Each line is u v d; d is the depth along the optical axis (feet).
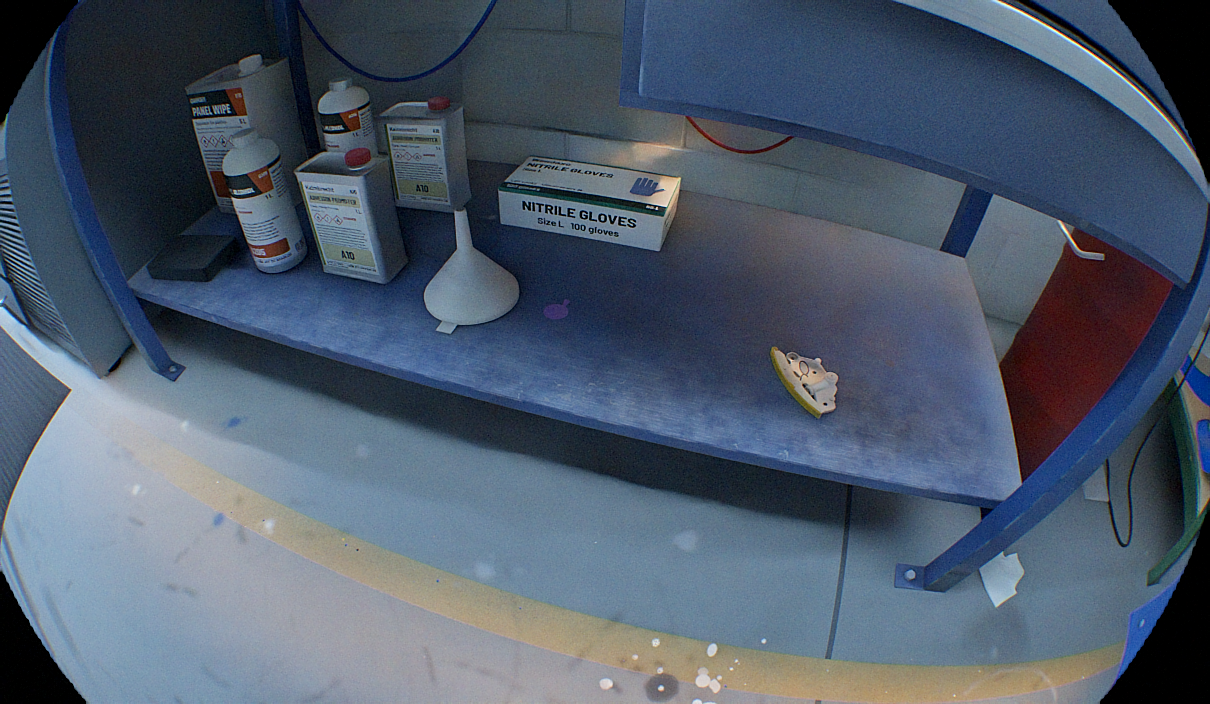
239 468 2.412
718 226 2.864
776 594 2.089
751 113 0.932
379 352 2.139
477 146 3.779
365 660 1.808
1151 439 2.551
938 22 0.674
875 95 0.823
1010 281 3.218
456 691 1.756
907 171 2.988
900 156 0.935
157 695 1.412
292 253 2.485
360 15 3.148
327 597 1.992
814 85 0.851
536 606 2.049
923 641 1.855
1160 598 1.468
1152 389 0.955
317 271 2.516
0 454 2.073
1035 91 0.676
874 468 1.797
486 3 2.943
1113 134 0.634
